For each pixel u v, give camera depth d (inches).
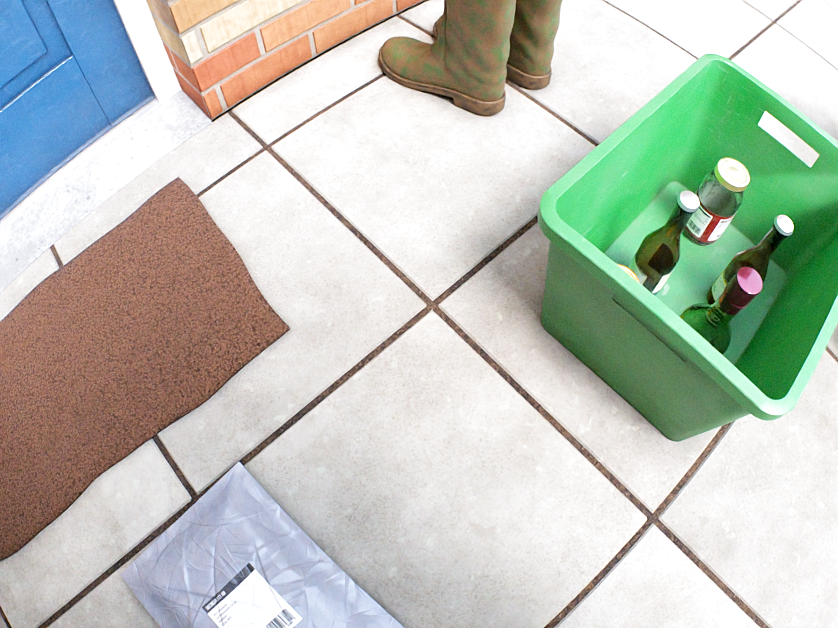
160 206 37.75
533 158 39.23
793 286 31.49
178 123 41.74
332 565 27.22
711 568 26.71
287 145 40.24
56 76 34.15
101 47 35.58
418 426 31.01
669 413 27.83
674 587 26.38
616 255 35.43
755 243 35.63
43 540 27.46
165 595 25.55
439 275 35.13
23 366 32.48
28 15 28.76
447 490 29.41
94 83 37.41
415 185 38.24
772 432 29.98
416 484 29.59
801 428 29.95
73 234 37.46
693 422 26.31
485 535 28.28
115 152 40.74
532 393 31.72
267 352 33.07
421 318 34.01
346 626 25.06
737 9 50.07
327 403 31.66
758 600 25.46
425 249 35.97
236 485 28.66
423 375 32.32
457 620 26.26
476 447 30.43
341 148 39.92
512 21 33.98
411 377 32.28
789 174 30.10
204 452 30.37
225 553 26.43
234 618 24.98
